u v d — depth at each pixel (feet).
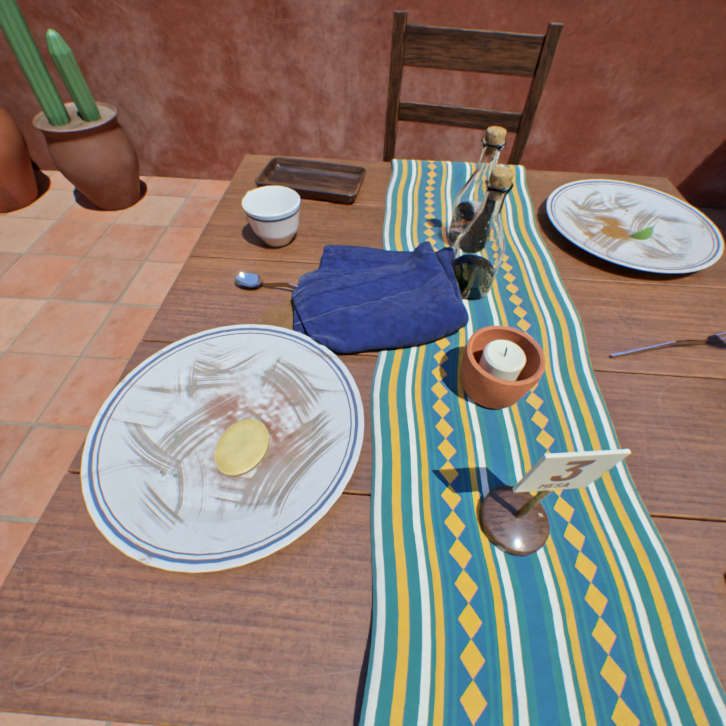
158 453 1.240
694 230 2.058
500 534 1.088
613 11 5.074
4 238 5.979
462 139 6.413
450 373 1.484
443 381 1.460
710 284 1.858
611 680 0.917
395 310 1.531
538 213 2.213
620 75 5.601
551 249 2.002
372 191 2.321
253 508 1.129
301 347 1.474
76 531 1.107
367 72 5.774
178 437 1.276
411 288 1.621
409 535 1.117
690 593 1.047
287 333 1.504
